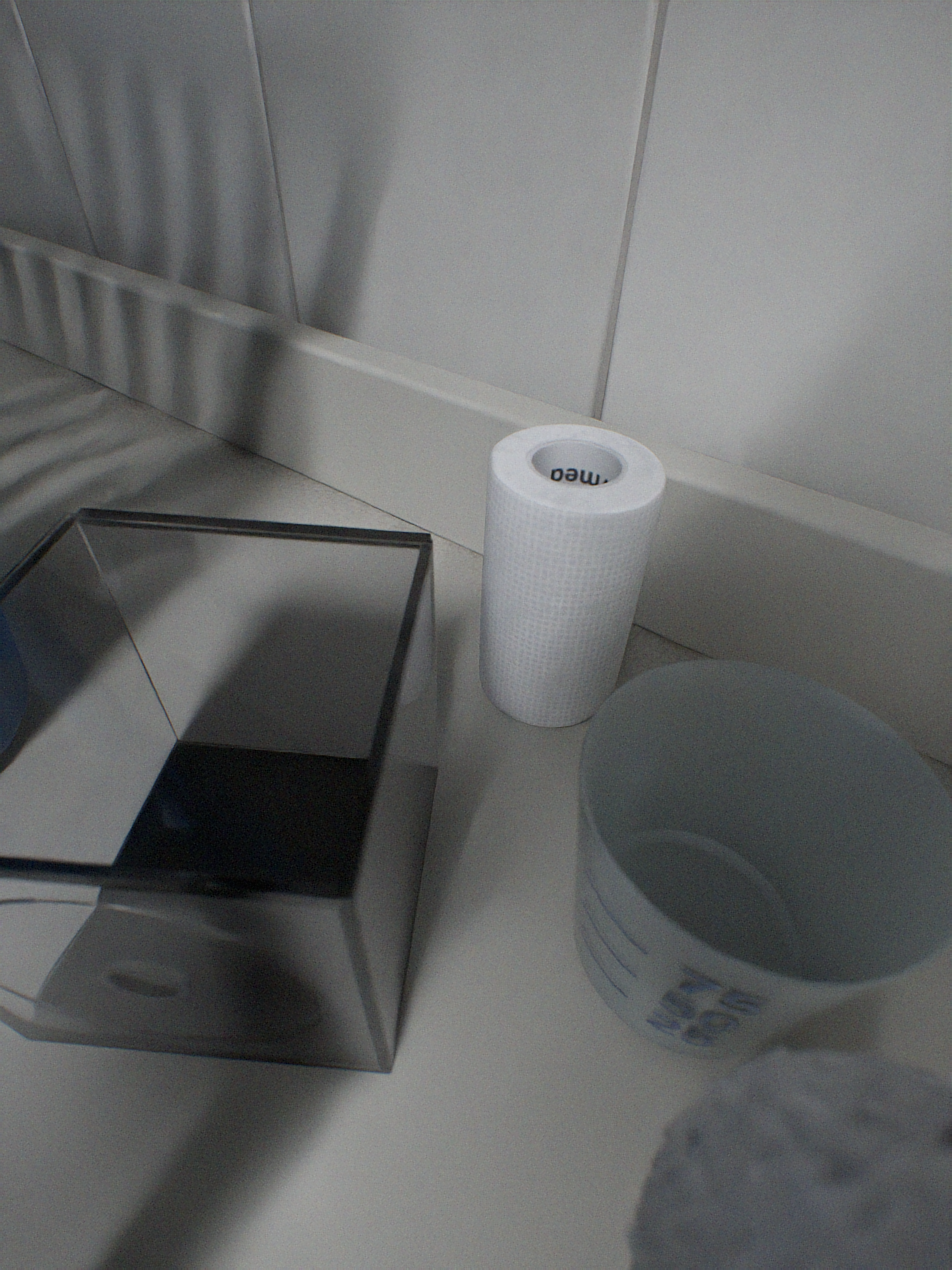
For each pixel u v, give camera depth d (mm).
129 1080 130
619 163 186
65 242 362
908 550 167
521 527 154
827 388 188
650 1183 55
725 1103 52
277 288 289
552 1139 126
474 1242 115
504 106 195
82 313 326
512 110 195
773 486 187
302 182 251
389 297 258
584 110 184
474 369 254
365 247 251
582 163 192
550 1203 120
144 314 296
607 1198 120
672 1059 137
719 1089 56
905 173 154
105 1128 125
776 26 152
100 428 322
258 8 222
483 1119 128
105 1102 128
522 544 156
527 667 182
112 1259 112
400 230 238
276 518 273
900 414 181
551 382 238
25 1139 123
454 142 210
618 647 184
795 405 195
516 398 222
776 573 190
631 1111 130
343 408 256
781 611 196
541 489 151
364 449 262
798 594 190
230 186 272
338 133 231
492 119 199
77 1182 119
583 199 197
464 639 225
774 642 203
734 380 201
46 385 354
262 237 278
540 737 196
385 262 250
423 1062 135
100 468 295
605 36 172
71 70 287
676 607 217
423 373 234
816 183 164
